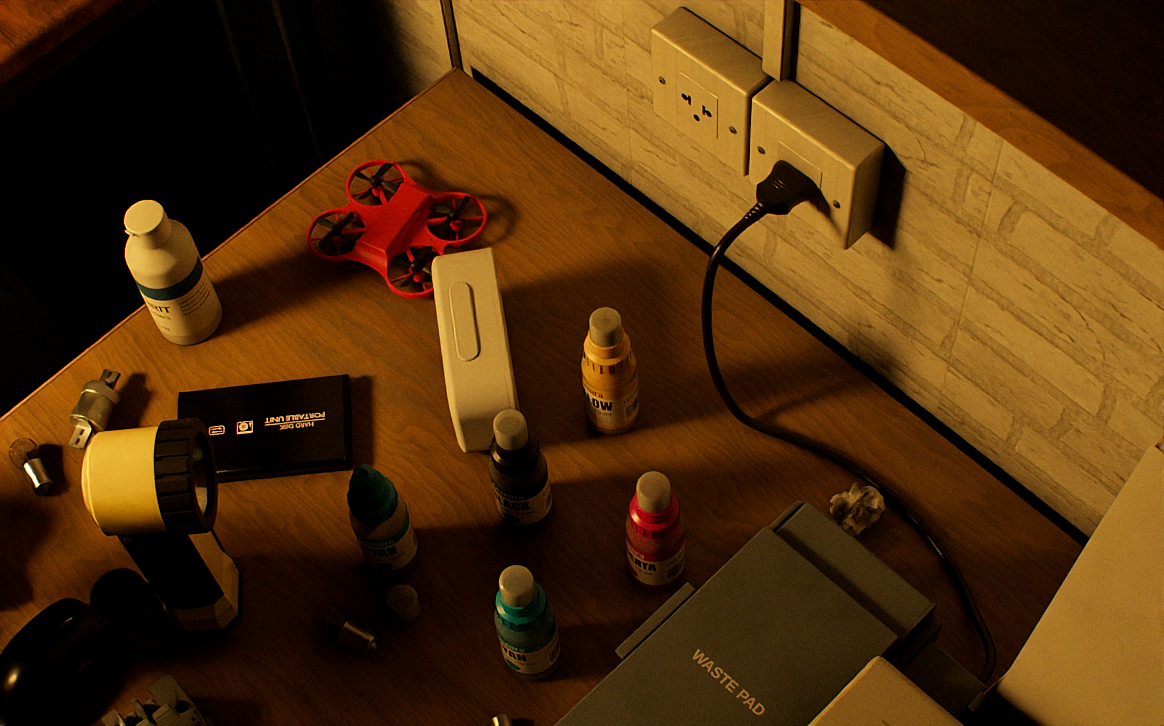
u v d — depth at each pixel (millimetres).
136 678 1057
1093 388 957
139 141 2307
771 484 1103
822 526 950
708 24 1017
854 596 925
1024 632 1033
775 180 993
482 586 1078
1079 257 885
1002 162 884
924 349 1082
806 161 981
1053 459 1045
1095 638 802
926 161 939
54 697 1024
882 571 932
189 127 2128
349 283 1214
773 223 1127
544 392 1153
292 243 1237
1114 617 786
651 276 1199
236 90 1863
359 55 1502
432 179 1261
